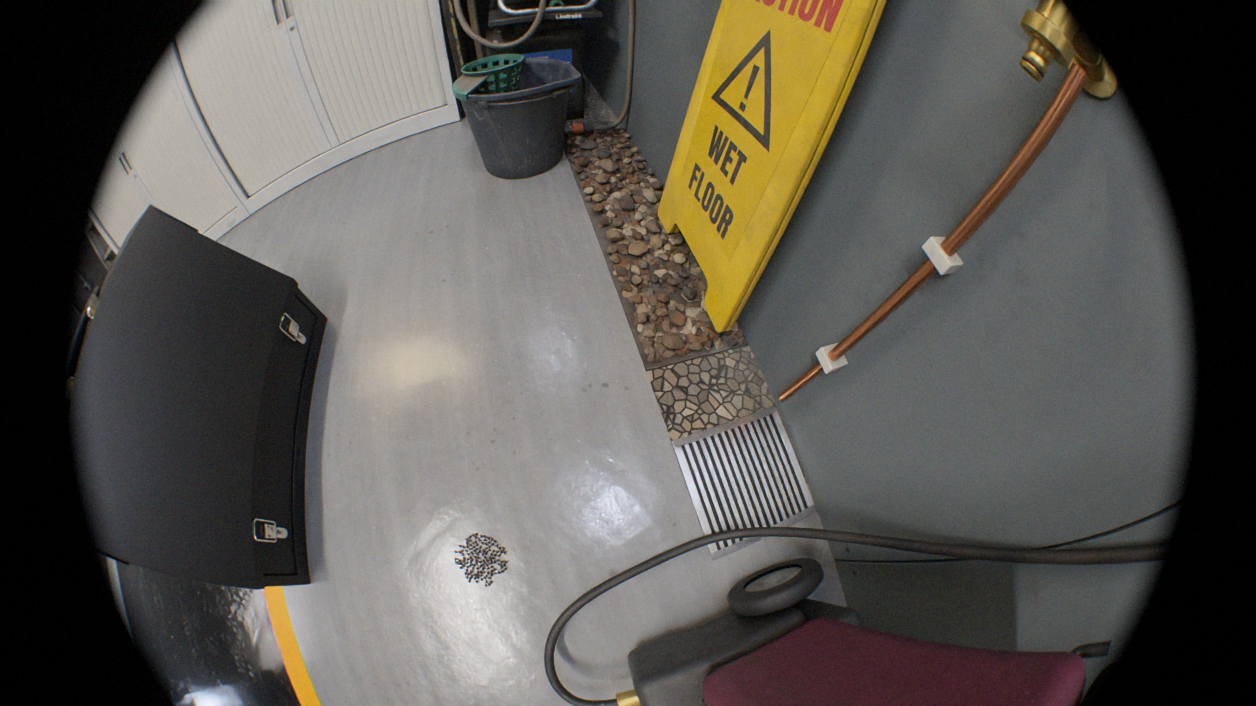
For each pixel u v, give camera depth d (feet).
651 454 1.776
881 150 0.825
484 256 2.208
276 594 1.095
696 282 2.238
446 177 2.572
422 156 2.726
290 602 1.107
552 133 2.312
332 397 1.694
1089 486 0.300
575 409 1.837
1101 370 0.280
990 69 0.304
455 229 2.302
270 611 1.023
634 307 2.110
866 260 1.079
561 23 2.072
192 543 0.523
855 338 1.142
